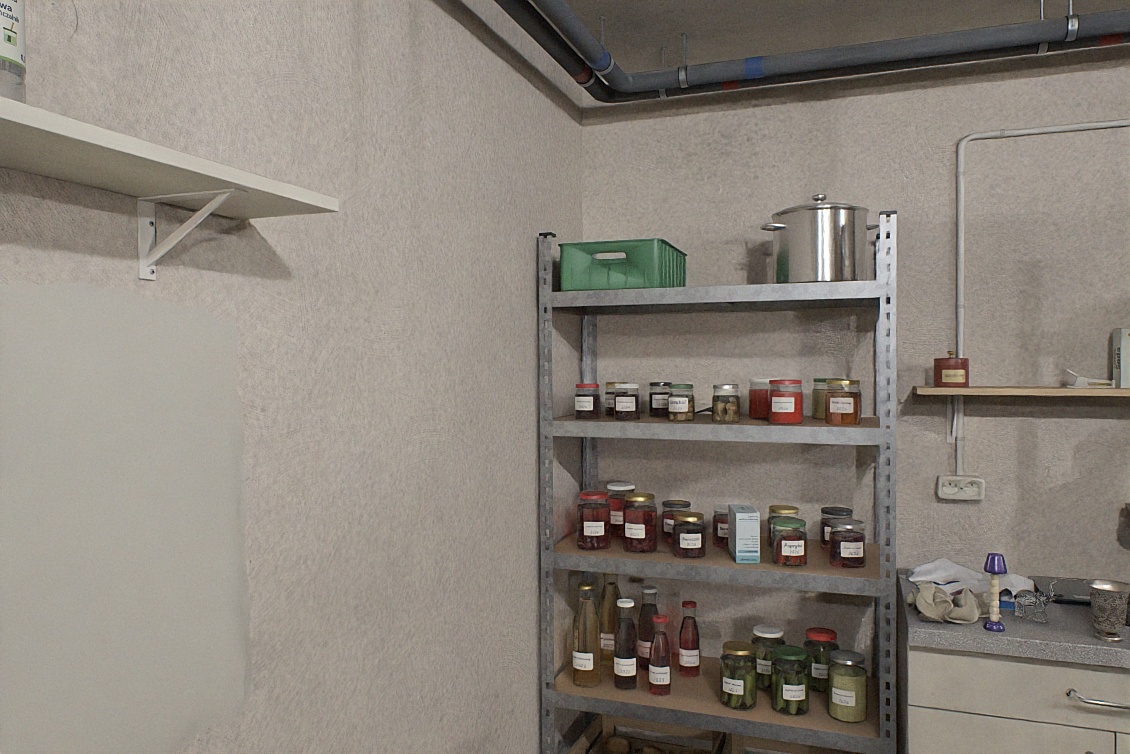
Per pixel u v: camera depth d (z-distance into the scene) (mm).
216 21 1118
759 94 2404
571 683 2260
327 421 1352
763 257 2408
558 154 2391
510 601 2062
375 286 1486
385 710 1518
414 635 1617
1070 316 2142
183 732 1061
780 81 2200
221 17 1127
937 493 2259
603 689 2218
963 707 1779
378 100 1495
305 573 1298
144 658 999
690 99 2474
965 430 2232
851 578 1936
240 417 1160
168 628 1034
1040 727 1729
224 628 1125
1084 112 2123
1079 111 2127
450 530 1759
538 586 2243
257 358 1194
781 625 2410
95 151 776
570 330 2491
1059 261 2149
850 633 2344
